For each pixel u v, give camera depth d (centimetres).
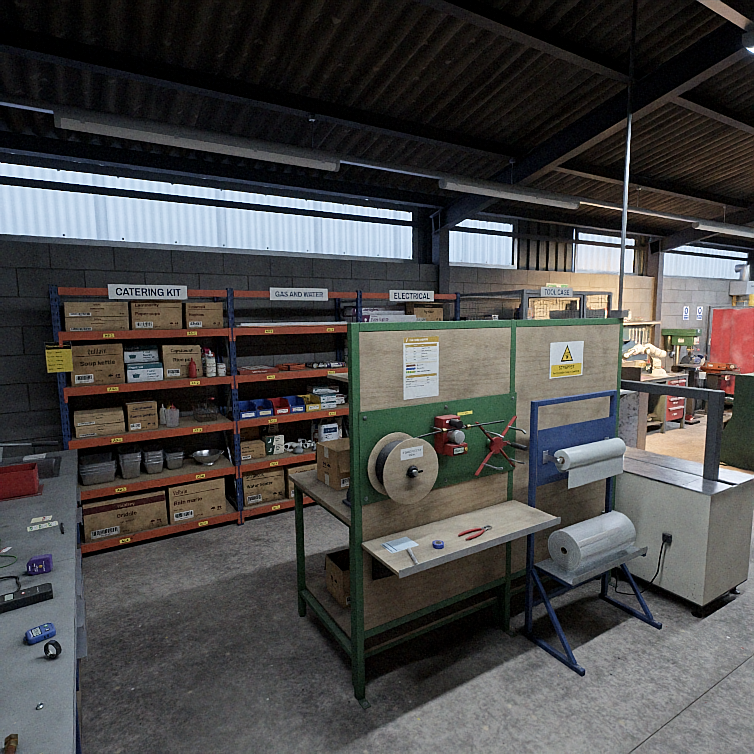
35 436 395.4
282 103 350.2
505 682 248.7
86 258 401.4
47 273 388.8
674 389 323.9
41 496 265.8
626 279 783.7
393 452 212.3
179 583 345.1
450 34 317.4
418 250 596.7
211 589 337.0
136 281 422.0
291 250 515.7
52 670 133.7
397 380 230.7
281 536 417.3
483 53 345.0
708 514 287.8
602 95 412.6
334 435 496.4
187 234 462.0
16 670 133.9
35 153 363.5
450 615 272.4
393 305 560.1
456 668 258.9
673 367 839.7
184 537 417.5
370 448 226.1
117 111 359.4
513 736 216.8
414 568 205.6
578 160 522.4
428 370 239.5
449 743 213.6
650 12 321.3
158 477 404.6
